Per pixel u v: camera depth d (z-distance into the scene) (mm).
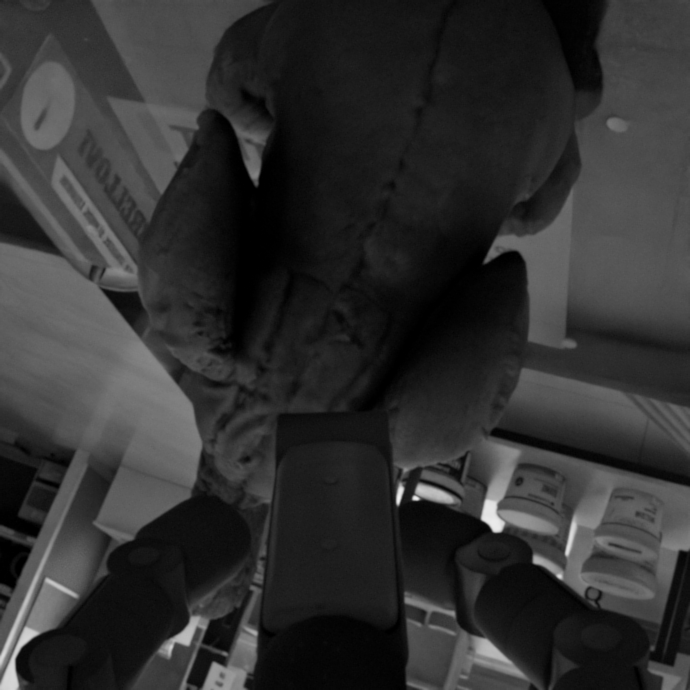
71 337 4794
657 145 495
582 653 173
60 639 179
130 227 805
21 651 177
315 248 379
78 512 7245
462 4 367
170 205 347
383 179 370
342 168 375
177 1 522
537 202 469
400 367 389
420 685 3518
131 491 7133
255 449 395
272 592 124
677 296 616
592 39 445
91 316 4402
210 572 214
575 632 178
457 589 205
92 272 2552
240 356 379
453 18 365
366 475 145
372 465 148
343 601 120
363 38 369
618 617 182
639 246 581
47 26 583
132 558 206
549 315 695
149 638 192
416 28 366
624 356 712
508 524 3728
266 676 113
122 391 5354
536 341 738
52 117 683
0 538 7784
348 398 380
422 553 210
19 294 4482
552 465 3598
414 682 3526
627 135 496
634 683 165
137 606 193
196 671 6465
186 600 209
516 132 379
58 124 689
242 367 379
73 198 792
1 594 7238
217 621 6594
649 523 3452
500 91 370
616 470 3469
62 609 7291
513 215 477
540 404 3562
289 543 132
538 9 385
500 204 393
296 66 387
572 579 5702
